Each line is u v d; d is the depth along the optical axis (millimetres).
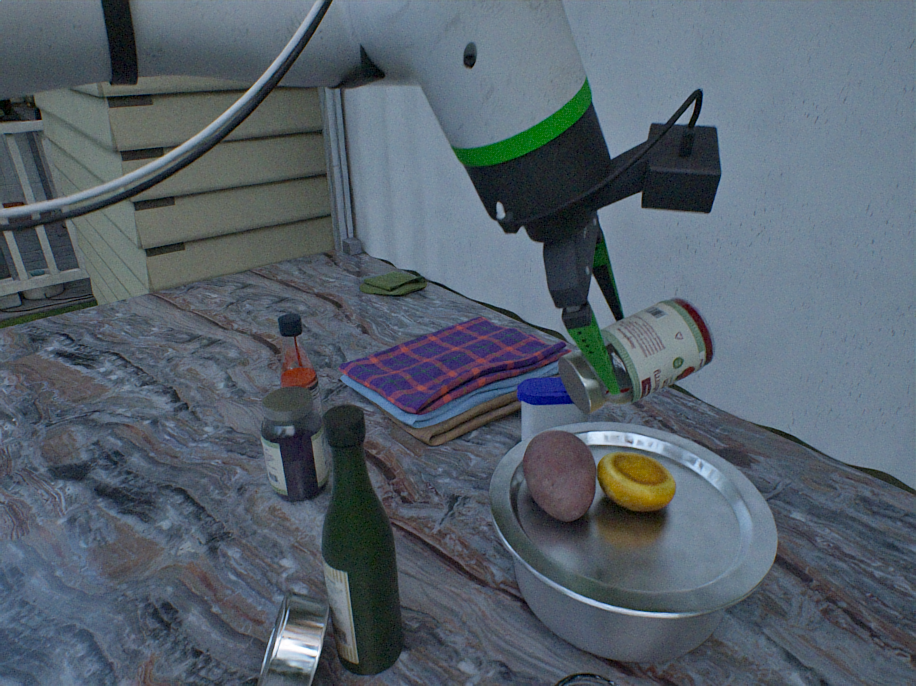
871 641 575
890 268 707
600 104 947
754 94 766
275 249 1695
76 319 1278
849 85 691
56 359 1117
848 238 739
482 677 549
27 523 735
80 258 3275
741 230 829
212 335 1198
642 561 539
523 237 1170
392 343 1153
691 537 564
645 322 558
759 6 734
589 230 498
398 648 560
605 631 529
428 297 1355
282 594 635
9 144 2926
